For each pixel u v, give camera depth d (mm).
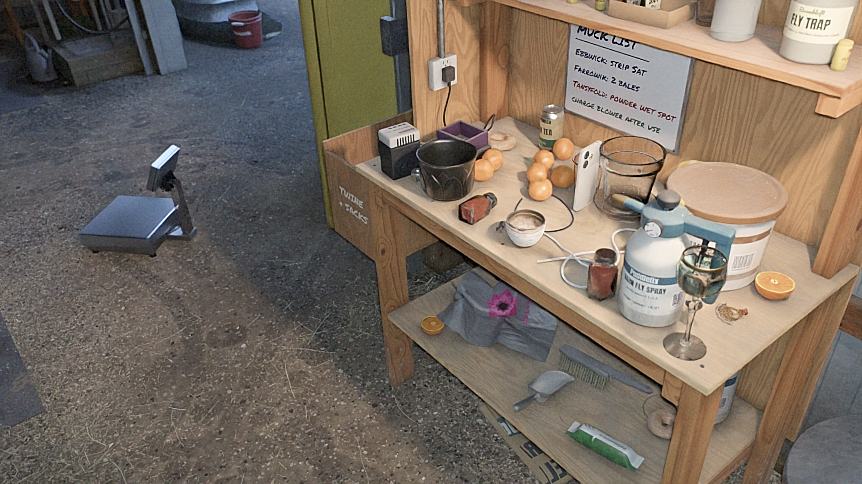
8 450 2272
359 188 2118
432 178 1717
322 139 2992
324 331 2675
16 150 4100
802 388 1699
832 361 1835
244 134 4166
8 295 2952
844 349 1796
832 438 1438
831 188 1462
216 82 4887
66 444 2280
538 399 1884
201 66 5163
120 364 2575
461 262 3000
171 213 3233
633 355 1363
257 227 3309
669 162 1759
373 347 2592
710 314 1373
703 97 1614
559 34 1884
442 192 1736
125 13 5305
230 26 5582
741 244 1354
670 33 1422
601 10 1568
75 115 4497
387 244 2084
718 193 1385
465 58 2012
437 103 2018
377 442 2228
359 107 2940
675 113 1682
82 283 3000
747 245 1358
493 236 1628
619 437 1780
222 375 2504
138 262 3112
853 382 1816
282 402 2385
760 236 1355
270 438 2259
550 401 1888
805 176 1495
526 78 2050
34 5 5459
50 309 2862
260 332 2687
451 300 2260
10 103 4692
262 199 3525
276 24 5930
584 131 1948
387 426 2280
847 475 1345
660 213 1244
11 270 3101
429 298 2273
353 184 2140
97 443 2276
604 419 1830
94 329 2746
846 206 1360
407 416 2310
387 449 2204
